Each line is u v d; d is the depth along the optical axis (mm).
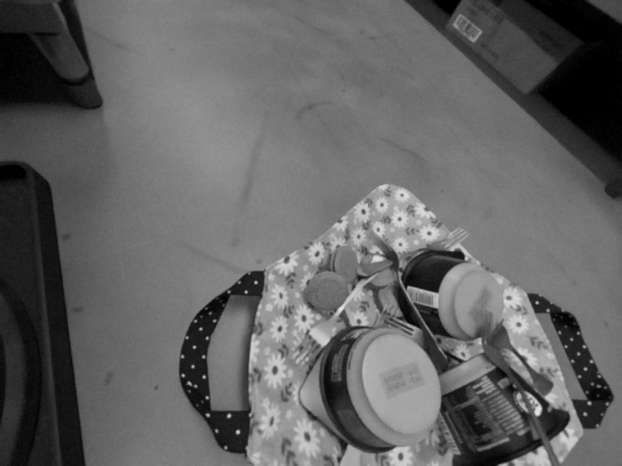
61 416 174
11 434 163
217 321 241
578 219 498
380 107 510
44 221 234
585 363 288
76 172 285
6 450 160
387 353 193
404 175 427
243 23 531
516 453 167
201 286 260
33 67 339
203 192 314
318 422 219
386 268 290
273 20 571
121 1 460
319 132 425
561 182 551
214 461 200
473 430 188
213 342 239
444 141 510
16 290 215
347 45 604
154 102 364
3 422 163
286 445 190
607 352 355
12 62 334
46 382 176
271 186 345
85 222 261
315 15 639
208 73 425
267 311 223
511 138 590
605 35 723
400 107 530
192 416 210
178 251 271
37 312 212
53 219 250
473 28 780
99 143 309
